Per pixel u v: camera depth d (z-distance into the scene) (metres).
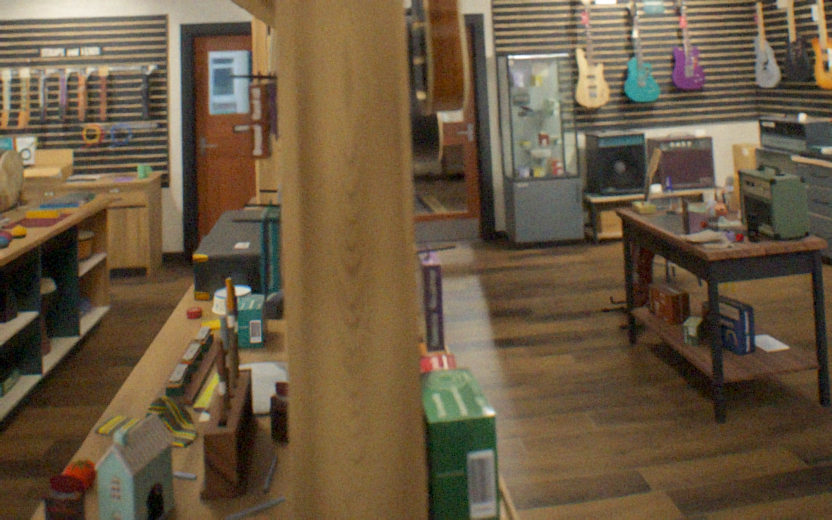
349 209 0.846
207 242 2.491
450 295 4.784
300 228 0.838
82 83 5.936
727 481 2.436
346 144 0.855
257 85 1.052
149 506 1.146
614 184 6.039
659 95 6.572
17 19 6.051
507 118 6.370
